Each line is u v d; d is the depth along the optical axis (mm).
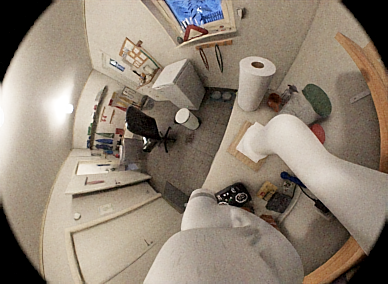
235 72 768
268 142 113
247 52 411
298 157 62
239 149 335
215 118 1330
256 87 177
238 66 649
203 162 1355
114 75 1183
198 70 974
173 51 644
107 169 2205
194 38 413
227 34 299
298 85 234
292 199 174
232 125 372
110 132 2082
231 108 1191
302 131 54
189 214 94
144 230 733
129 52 550
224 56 583
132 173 1781
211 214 92
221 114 1287
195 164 1417
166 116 1891
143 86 1259
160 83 840
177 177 1567
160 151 1858
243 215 71
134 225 722
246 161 319
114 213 649
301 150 57
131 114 759
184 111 1096
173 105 1827
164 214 1266
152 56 732
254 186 295
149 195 1534
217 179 380
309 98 95
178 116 1136
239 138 343
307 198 104
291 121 65
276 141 92
